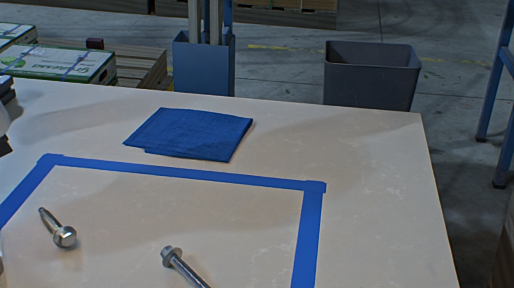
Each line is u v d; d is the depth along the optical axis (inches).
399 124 41.25
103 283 26.70
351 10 173.21
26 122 39.61
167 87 121.87
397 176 35.33
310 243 29.57
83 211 31.28
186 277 26.61
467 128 110.44
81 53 96.03
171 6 160.56
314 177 34.91
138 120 40.43
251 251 28.90
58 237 28.31
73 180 33.79
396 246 29.64
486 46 149.63
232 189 33.52
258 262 28.22
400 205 32.74
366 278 27.54
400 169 36.04
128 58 119.40
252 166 35.74
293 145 38.16
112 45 125.36
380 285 27.17
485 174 96.55
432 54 143.69
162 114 41.13
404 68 90.43
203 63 83.93
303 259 28.51
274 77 128.39
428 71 134.06
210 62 83.72
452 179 94.86
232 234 29.99
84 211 31.29
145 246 28.97
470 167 98.29
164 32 151.01
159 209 31.64
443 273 28.05
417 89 125.28
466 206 88.49
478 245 80.63
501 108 118.42
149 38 146.75
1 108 27.83
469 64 138.64
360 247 29.46
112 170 34.81
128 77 111.27
